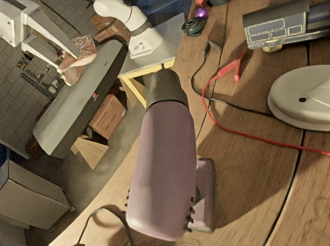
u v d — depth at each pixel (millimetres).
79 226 317
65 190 1661
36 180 1448
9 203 1164
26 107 3260
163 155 88
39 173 2518
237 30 188
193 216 110
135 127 1383
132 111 1557
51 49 3222
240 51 173
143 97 774
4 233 1418
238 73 160
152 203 74
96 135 1890
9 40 262
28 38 269
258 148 103
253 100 130
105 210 295
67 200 1530
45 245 1255
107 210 285
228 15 219
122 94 1913
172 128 95
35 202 1215
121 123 1610
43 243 1297
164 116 106
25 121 3294
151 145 102
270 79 111
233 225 89
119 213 260
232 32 200
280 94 84
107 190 332
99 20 1577
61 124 1333
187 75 297
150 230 66
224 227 97
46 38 3144
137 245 181
